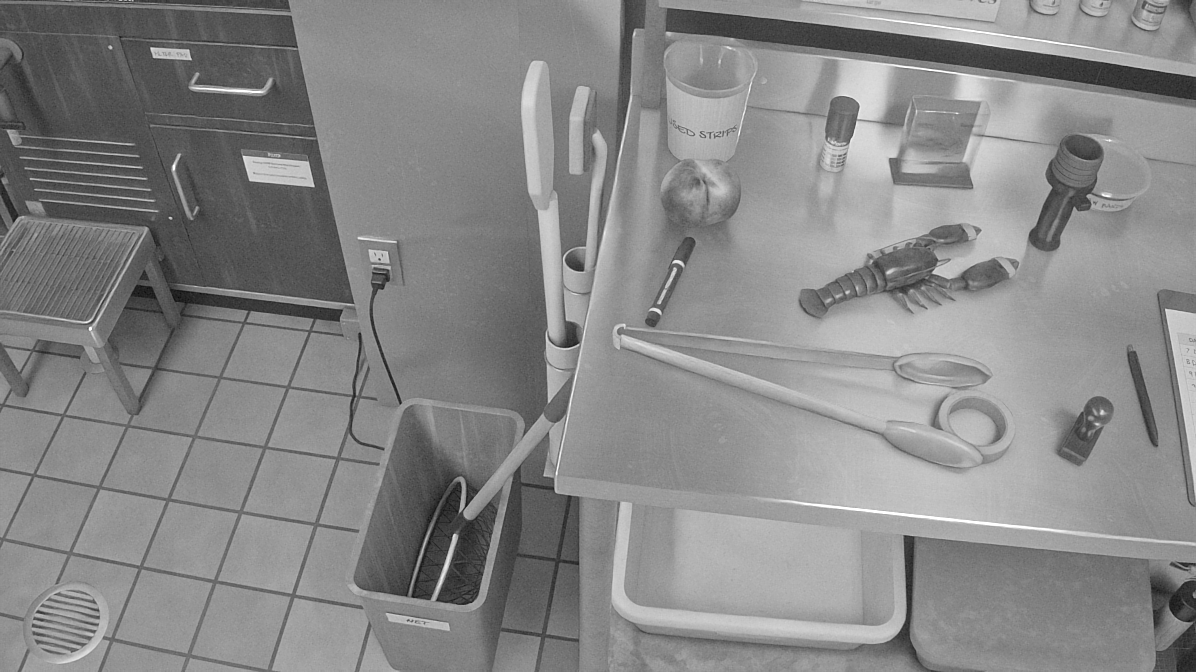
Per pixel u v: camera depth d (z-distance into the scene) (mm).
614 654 1707
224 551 2054
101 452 2193
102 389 2297
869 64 1418
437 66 1581
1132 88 1465
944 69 1409
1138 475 1124
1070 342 1242
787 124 1484
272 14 1755
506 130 1658
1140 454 1141
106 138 2030
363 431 2238
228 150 2008
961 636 1583
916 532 1117
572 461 1137
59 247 2226
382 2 1506
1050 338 1246
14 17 1823
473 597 1999
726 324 1256
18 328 2058
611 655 1706
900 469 1132
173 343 2380
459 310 2002
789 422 1170
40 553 2037
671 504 1140
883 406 1184
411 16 1519
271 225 2152
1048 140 1462
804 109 1492
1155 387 1200
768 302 1278
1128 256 1333
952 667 1647
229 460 2187
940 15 1196
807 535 1839
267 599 1992
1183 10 1228
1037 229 1330
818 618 1741
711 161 1320
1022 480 1122
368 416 2262
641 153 1442
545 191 1266
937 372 1201
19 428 2226
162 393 2292
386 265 1928
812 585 1779
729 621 1595
